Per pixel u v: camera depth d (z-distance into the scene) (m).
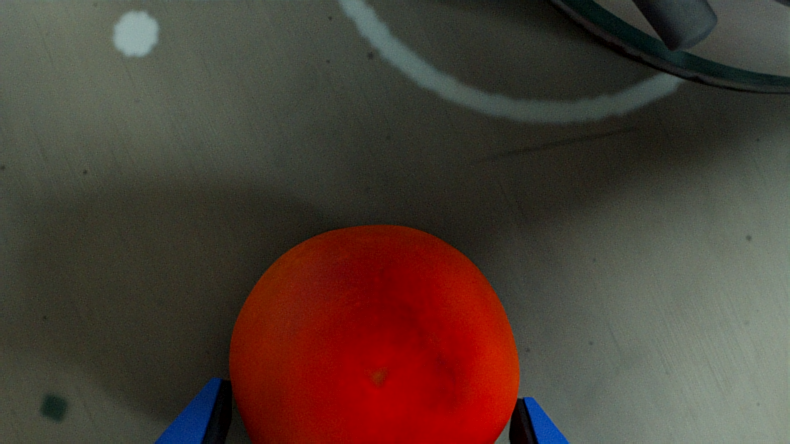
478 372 0.176
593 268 0.223
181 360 0.220
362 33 0.223
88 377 0.219
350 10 0.223
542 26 0.224
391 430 0.171
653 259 0.224
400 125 0.223
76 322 0.220
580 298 0.223
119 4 0.222
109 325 0.220
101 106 0.221
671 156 0.225
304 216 0.222
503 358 0.184
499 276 0.223
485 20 0.224
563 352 0.223
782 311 0.225
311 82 0.222
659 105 0.225
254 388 0.178
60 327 0.220
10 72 0.220
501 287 0.223
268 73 0.222
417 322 0.173
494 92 0.224
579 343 0.223
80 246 0.220
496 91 0.224
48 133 0.220
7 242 0.220
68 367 0.219
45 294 0.220
